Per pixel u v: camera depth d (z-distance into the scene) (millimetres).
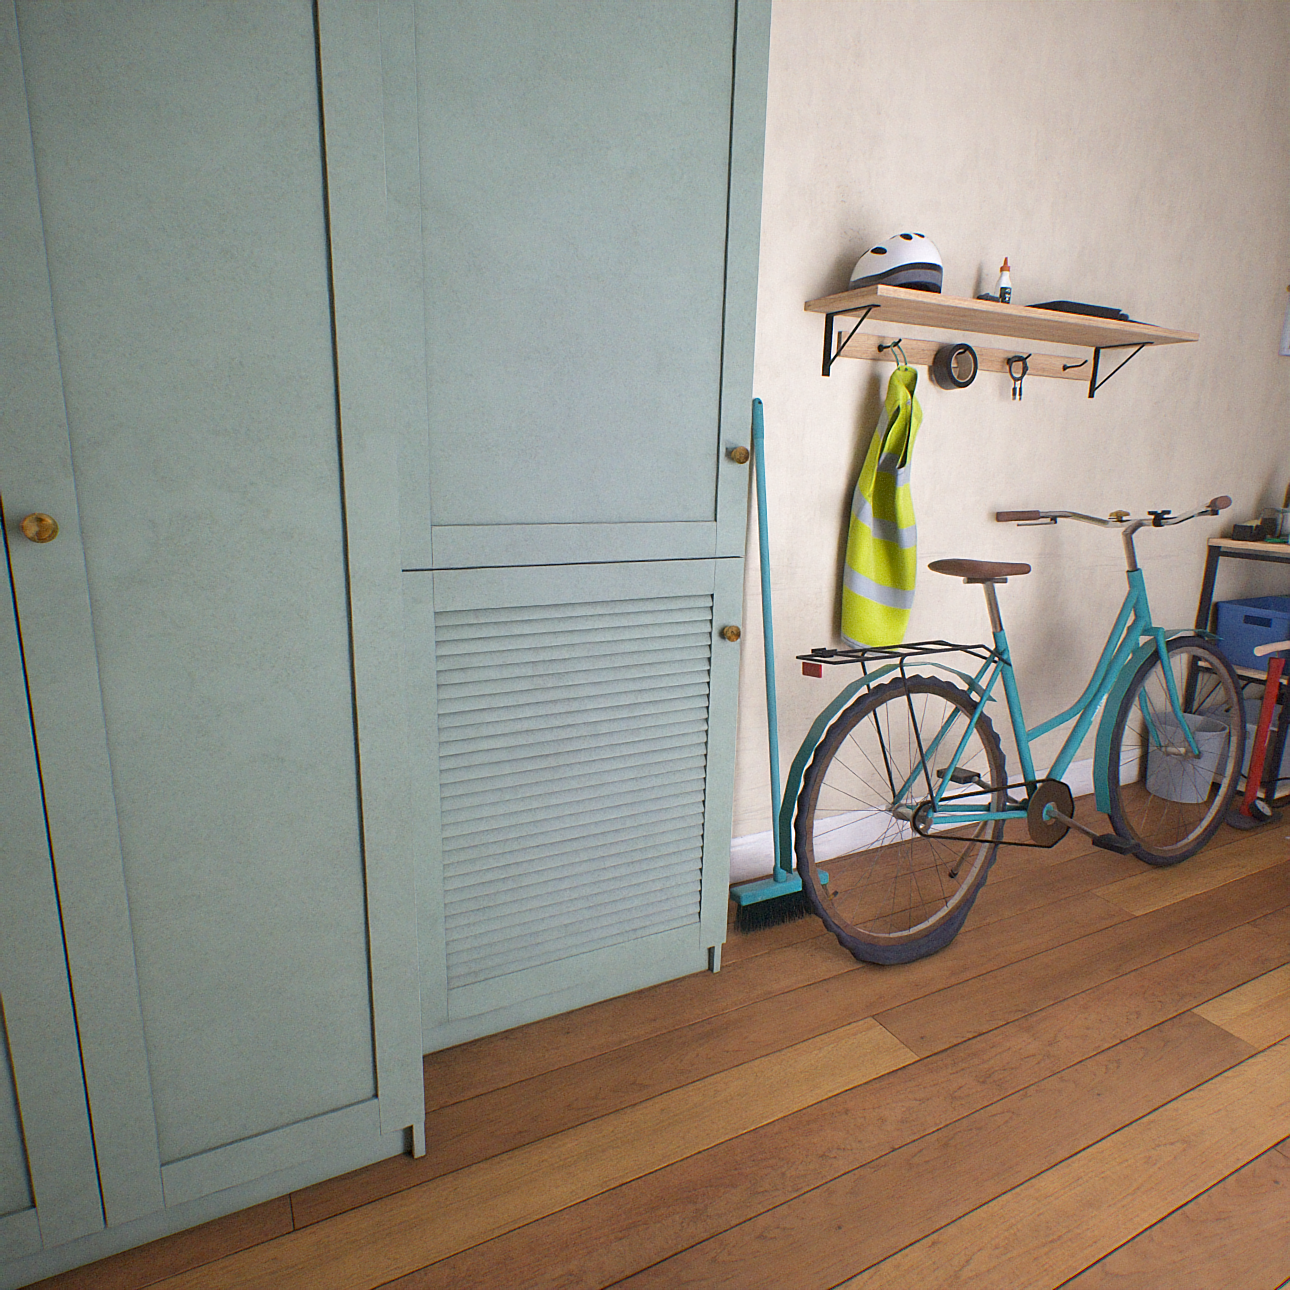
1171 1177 1391
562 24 1327
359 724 1179
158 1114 1170
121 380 976
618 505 1545
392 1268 1204
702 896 1822
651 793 1709
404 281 1290
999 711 2707
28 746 1001
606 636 1585
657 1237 1262
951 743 2631
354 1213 1289
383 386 1102
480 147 1308
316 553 1114
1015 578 2610
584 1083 1567
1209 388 2868
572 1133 1451
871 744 2468
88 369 959
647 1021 1742
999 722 2718
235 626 1087
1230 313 2836
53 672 998
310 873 1199
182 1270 1194
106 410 975
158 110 940
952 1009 1805
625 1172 1374
